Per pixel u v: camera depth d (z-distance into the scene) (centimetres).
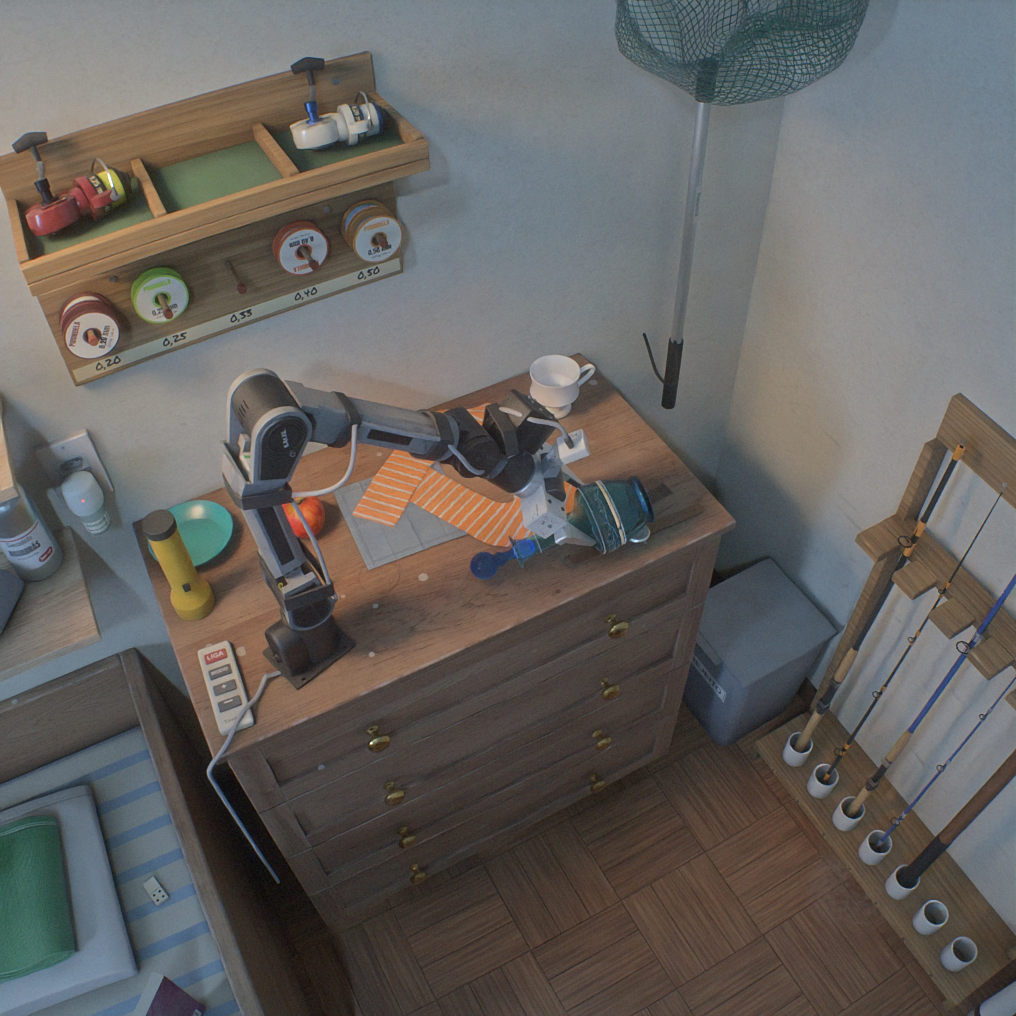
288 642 116.6
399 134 107.1
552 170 135.1
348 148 106.2
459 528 137.2
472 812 165.3
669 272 161.8
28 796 156.4
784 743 200.7
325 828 142.6
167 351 122.4
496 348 154.1
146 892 145.1
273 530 102.8
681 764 204.8
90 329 109.2
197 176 103.5
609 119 133.5
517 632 130.1
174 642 125.1
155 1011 116.5
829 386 166.0
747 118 145.9
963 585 144.8
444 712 135.5
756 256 170.0
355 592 130.3
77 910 138.4
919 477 146.7
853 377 159.1
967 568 149.7
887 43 123.1
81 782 158.5
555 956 177.3
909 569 147.3
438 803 157.7
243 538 137.3
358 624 126.7
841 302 154.5
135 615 154.0
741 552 217.0
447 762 148.7
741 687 183.9
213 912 126.9
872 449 161.5
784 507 193.9
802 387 173.4
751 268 171.7
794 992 170.2
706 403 193.6
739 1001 169.7
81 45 92.4
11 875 137.7
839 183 143.7
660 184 146.9
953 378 137.6
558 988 173.0
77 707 157.7
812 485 182.0
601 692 157.7
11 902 134.4
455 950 178.7
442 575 131.9
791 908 181.6
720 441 205.9
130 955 135.4
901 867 174.8
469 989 173.3
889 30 121.8
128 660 156.0
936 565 147.7
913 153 127.5
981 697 157.0
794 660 185.1
